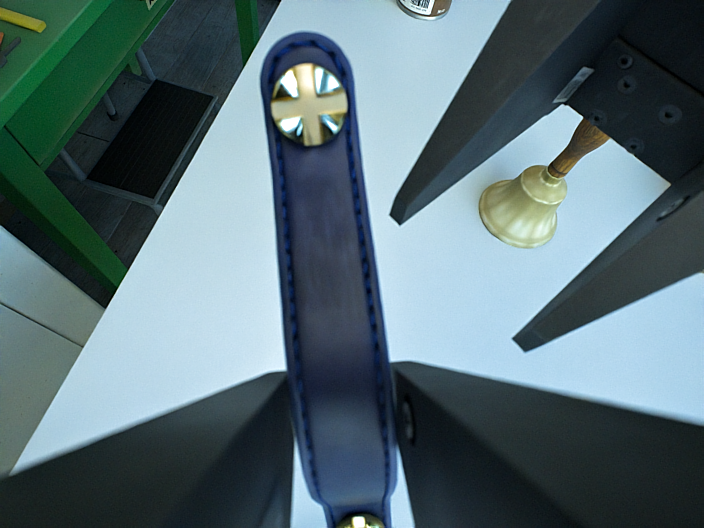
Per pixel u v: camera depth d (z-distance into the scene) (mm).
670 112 134
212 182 409
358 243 88
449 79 508
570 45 104
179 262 369
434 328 369
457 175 125
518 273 402
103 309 634
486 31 554
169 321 346
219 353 340
